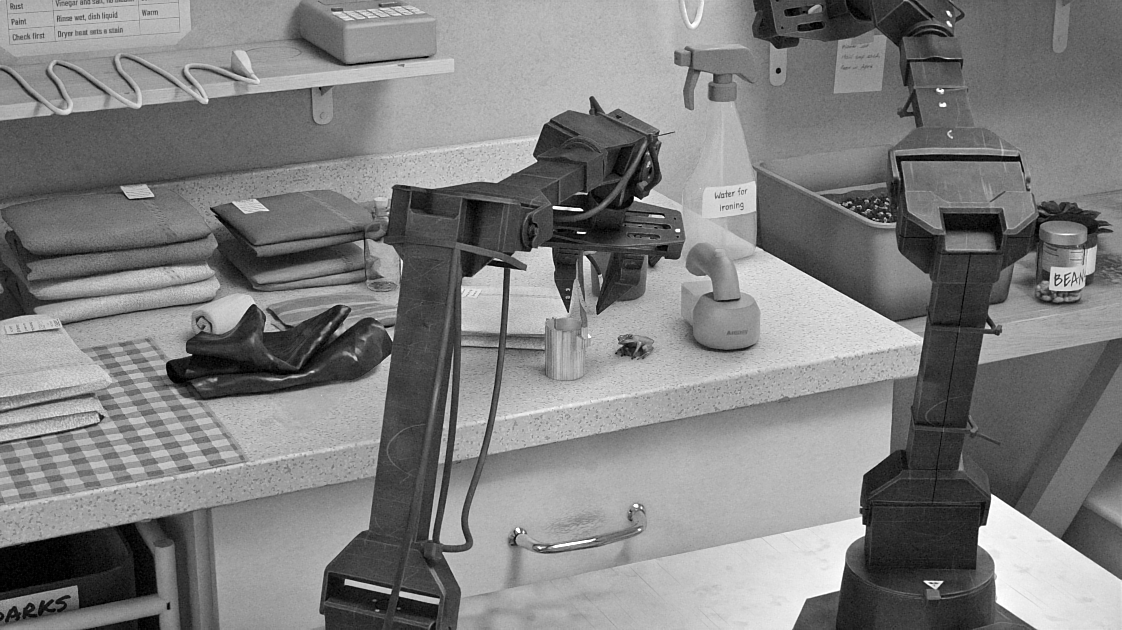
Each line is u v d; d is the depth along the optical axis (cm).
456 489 192.8
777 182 258.5
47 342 194.6
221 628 186.7
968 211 147.4
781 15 180.6
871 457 213.2
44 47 225.9
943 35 166.1
